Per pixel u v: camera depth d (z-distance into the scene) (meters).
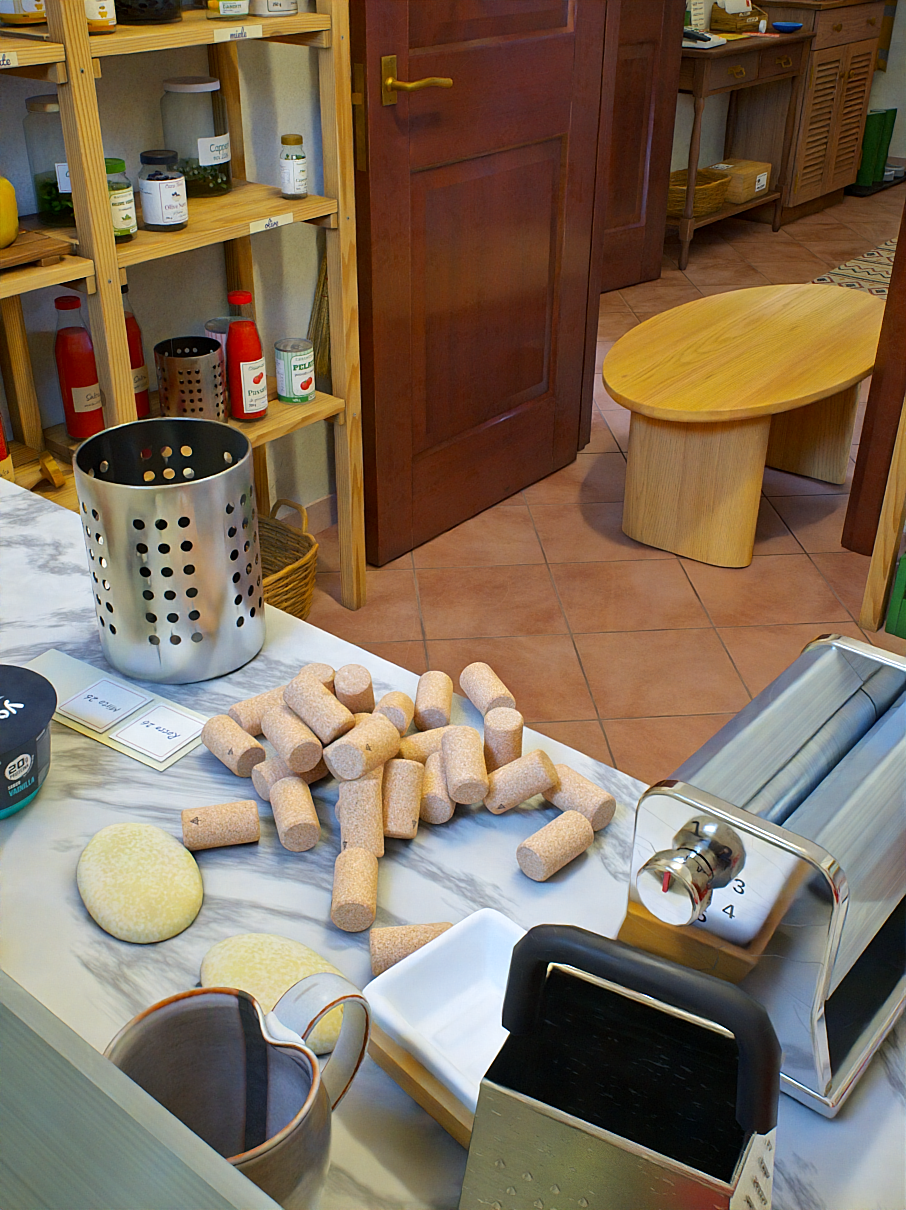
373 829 0.712
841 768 0.608
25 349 2.184
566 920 0.688
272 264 2.620
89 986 0.646
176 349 2.297
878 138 5.990
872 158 6.035
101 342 1.972
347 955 0.665
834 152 5.647
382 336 2.588
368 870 0.690
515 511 3.107
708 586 2.788
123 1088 0.299
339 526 2.606
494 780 0.752
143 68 2.229
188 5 2.226
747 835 0.536
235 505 0.841
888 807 0.562
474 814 0.764
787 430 3.262
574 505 3.138
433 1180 0.552
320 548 2.935
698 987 0.348
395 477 2.778
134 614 0.854
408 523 2.872
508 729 0.767
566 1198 0.376
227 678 0.890
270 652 0.920
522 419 3.094
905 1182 0.552
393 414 2.700
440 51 2.443
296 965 0.639
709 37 4.592
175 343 2.291
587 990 0.412
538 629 2.628
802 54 5.106
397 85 2.341
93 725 0.837
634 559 2.895
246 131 2.452
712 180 5.163
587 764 0.807
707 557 2.861
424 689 0.840
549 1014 0.428
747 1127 0.359
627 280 4.738
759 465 2.730
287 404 2.418
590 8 2.760
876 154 6.041
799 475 3.298
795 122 5.342
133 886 0.687
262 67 2.430
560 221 2.951
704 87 4.609
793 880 0.530
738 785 0.579
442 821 0.752
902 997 0.622
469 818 0.761
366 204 2.440
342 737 0.761
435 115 2.491
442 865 0.725
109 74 2.181
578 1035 0.427
